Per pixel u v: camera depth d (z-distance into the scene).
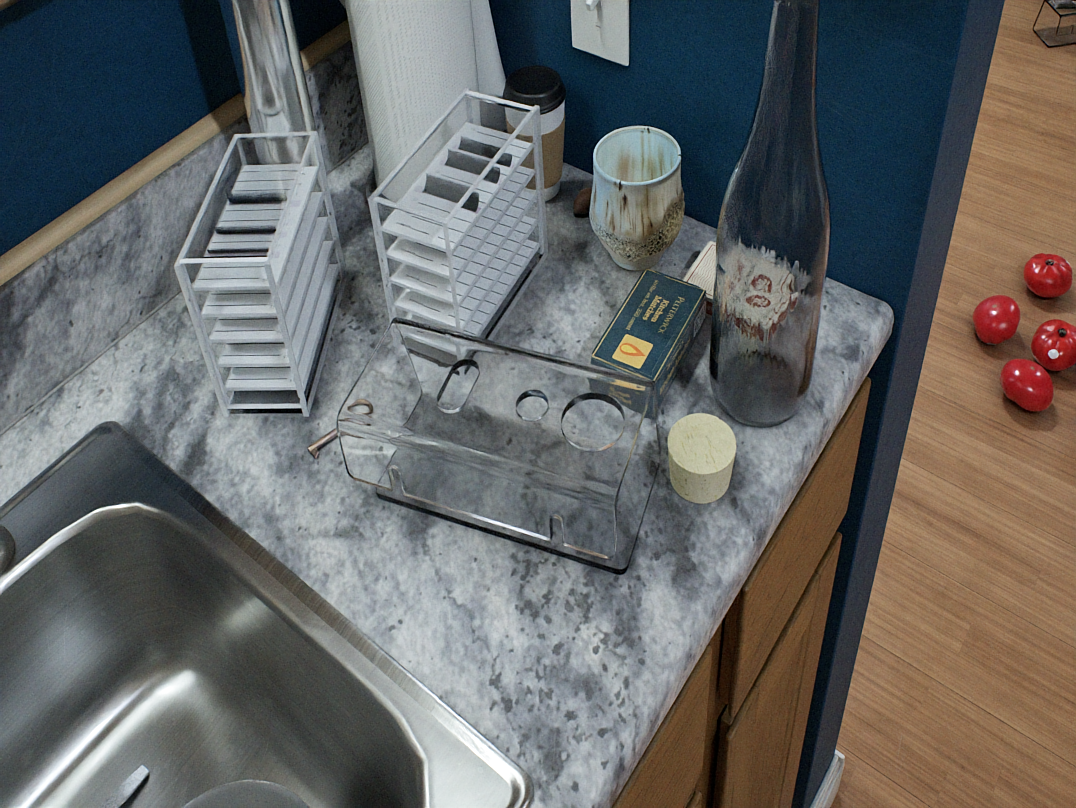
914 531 1.874
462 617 0.706
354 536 0.760
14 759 0.803
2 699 0.780
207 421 0.854
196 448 0.834
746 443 0.791
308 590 0.726
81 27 0.831
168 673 0.879
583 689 0.662
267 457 0.821
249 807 0.742
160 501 0.795
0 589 0.754
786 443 0.787
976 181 2.566
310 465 0.812
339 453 0.818
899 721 1.631
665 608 0.697
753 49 0.850
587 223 0.996
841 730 1.629
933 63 0.753
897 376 0.946
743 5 0.836
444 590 0.722
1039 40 2.996
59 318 0.875
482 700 0.662
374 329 0.916
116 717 0.859
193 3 0.911
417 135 0.958
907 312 0.888
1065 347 2.064
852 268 0.893
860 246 0.876
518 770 0.624
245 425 0.848
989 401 2.071
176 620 0.864
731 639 0.812
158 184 0.916
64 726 0.833
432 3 0.891
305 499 0.788
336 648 0.693
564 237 0.984
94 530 0.796
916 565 1.824
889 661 1.703
